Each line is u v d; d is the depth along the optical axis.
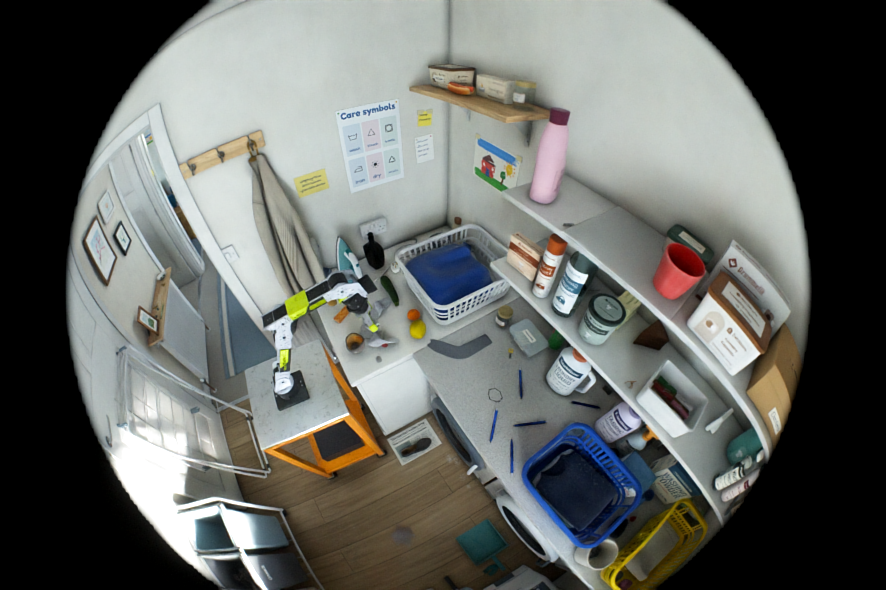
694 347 0.482
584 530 0.721
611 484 0.764
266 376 1.155
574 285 0.795
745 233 0.480
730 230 0.522
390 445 1.803
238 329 2.406
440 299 1.349
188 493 0.937
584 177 0.890
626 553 0.592
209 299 2.659
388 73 1.074
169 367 1.535
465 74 1.001
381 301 1.464
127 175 1.658
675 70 0.444
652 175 0.675
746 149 0.379
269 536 1.083
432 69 1.049
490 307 1.444
